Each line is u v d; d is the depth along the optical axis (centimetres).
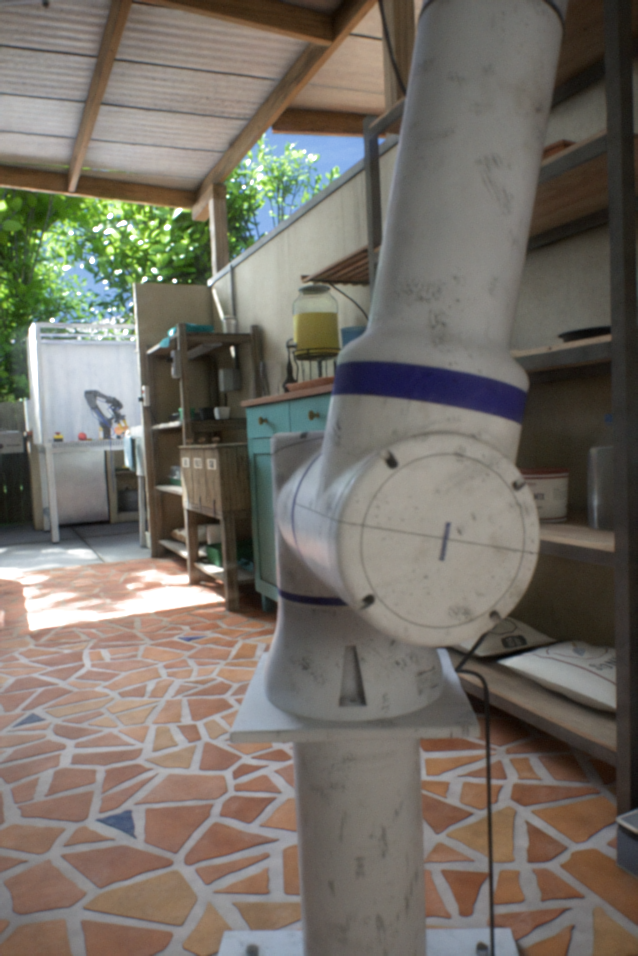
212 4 270.4
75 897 114.9
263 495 285.0
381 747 71.8
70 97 358.7
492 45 51.3
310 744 73.4
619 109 118.3
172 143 415.1
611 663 149.9
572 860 118.7
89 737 178.8
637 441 123.5
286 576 73.0
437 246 52.0
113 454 655.0
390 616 49.4
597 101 166.2
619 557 125.7
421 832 77.1
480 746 163.5
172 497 457.8
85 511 645.0
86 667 235.6
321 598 70.1
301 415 241.9
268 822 135.2
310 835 74.7
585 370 173.1
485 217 51.8
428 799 141.0
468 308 52.0
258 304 383.6
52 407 616.8
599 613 177.8
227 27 299.8
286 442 71.0
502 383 51.3
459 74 51.9
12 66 328.4
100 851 127.9
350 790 71.8
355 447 52.3
